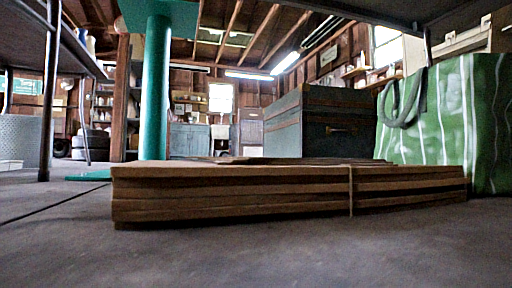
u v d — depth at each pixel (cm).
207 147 638.3
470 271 18.6
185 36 135.5
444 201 46.9
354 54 471.7
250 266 20.7
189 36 135.5
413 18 112.4
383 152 87.9
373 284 17.2
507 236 27.8
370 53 423.9
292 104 160.8
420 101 68.7
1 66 174.6
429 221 34.7
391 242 26.5
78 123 392.0
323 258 22.5
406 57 312.6
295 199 36.4
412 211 42.4
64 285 15.7
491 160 55.0
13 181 73.6
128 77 326.9
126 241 25.5
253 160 38.3
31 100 572.9
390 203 41.6
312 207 36.6
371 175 41.5
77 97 609.2
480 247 23.6
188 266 20.3
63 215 33.6
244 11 581.8
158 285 16.7
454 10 98.0
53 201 43.1
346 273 19.3
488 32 221.4
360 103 157.8
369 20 118.3
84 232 26.9
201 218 32.6
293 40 671.1
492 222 33.1
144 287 16.2
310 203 36.5
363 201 39.7
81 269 17.8
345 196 39.6
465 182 48.2
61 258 19.6
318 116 150.6
